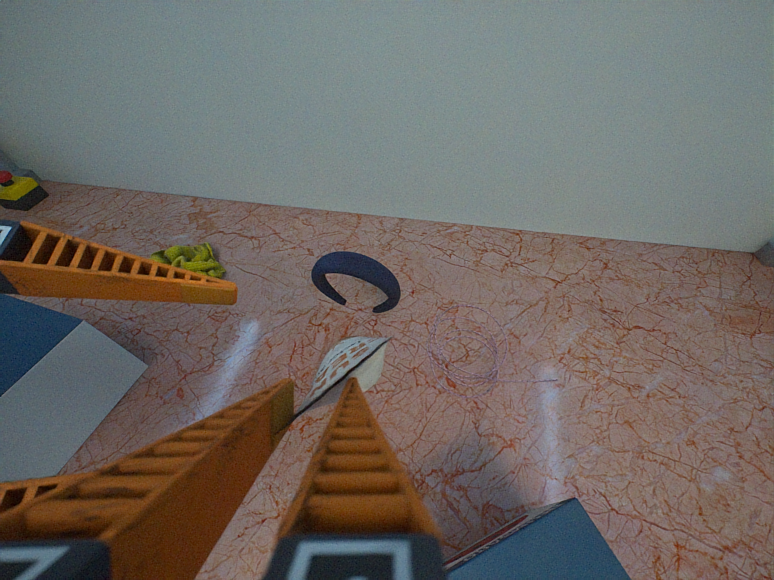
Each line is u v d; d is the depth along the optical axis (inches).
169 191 33.83
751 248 26.58
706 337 22.18
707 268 25.96
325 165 27.90
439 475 17.46
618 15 17.48
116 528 2.34
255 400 5.25
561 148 23.22
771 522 15.96
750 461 17.57
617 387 20.19
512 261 26.96
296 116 25.02
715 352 21.49
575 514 11.62
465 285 25.50
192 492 3.15
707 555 15.25
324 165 27.92
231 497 3.92
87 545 2.20
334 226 30.27
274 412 5.25
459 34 19.30
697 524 15.96
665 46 18.09
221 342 22.87
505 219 28.74
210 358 22.12
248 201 32.83
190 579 3.13
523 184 25.87
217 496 3.60
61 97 27.67
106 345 18.87
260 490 17.25
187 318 24.22
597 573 10.65
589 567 10.74
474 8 18.30
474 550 12.53
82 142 30.98
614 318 23.29
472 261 27.08
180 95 25.50
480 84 21.08
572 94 20.58
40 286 6.97
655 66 18.82
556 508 11.77
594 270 26.13
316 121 25.03
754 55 17.76
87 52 24.32
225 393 20.57
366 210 30.87
